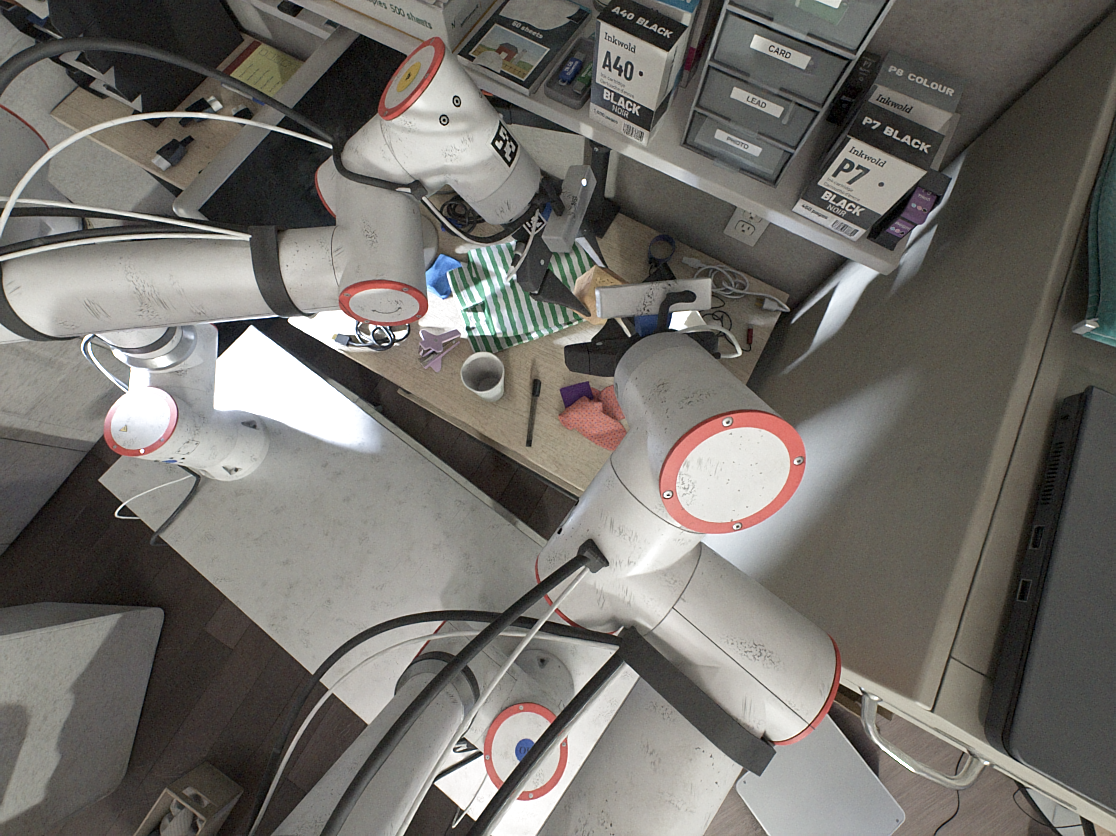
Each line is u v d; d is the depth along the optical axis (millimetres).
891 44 538
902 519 334
